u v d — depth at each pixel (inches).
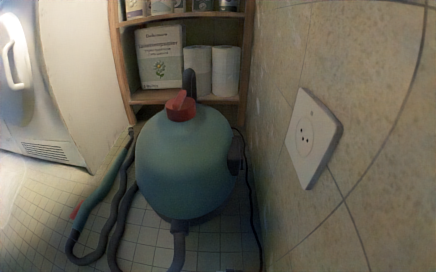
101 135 20.18
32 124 13.45
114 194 16.57
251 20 18.59
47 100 11.80
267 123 14.69
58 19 8.48
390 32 2.31
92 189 16.50
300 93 7.40
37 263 6.27
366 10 2.85
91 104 17.55
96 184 17.21
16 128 13.53
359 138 4.04
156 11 18.19
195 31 29.00
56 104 11.56
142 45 23.95
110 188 16.65
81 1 10.58
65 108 12.89
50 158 17.50
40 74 9.85
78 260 8.71
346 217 4.18
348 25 3.85
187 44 30.54
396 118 2.65
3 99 8.34
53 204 13.17
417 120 2.02
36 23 6.06
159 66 26.58
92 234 12.06
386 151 2.97
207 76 25.45
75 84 14.02
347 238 3.87
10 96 8.52
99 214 14.12
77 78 14.19
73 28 11.23
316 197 6.25
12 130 13.67
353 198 4.04
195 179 10.58
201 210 11.56
